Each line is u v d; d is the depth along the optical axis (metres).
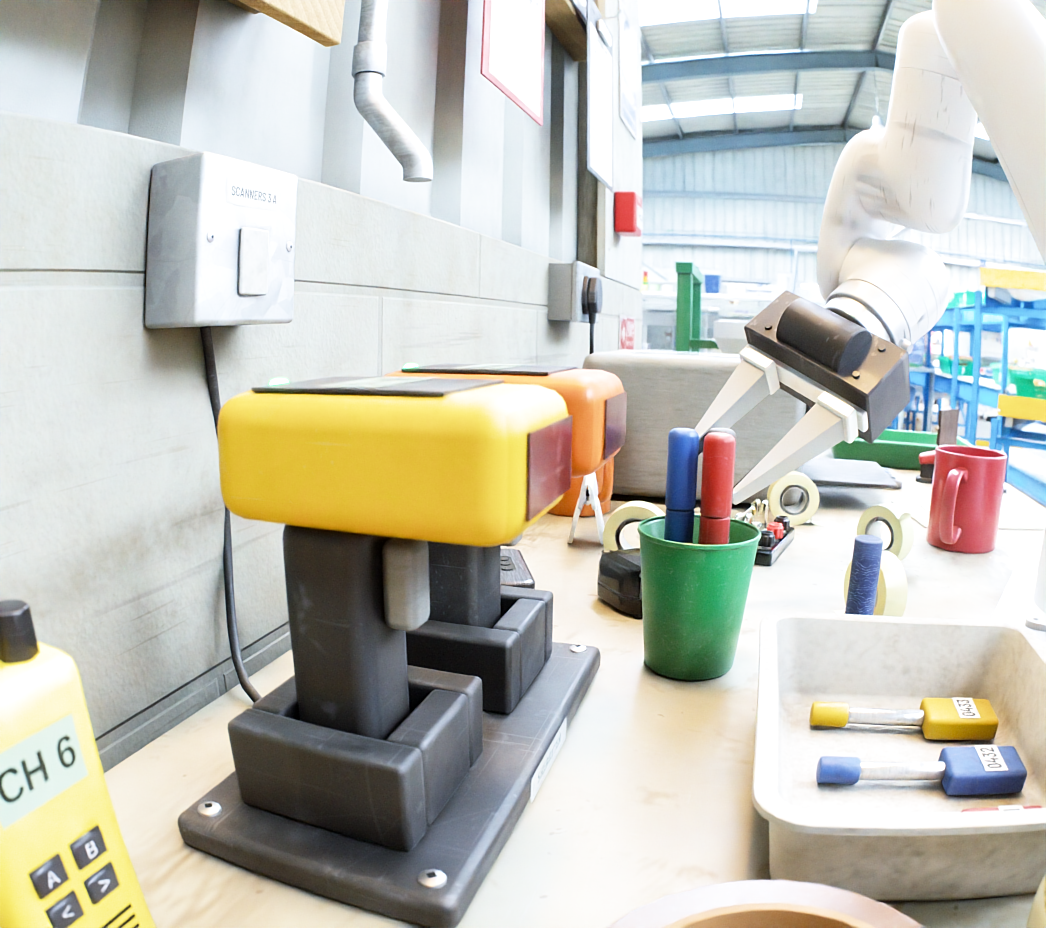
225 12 0.429
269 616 0.471
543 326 1.054
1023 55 0.338
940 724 0.329
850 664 0.385
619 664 0.454
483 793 0.289
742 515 0.674
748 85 13.620
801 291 17.264
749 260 17.538
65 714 0.164
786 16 9.992
